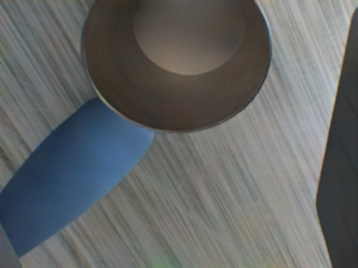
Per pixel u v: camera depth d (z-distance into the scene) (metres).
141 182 0.213
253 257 0.226
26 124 0.205
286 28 0.181
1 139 0.209
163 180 0.212
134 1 0.169
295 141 0.200
